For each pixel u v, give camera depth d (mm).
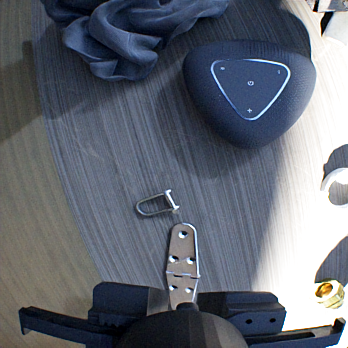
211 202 260
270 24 205
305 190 237
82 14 223
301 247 250
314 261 249
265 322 104
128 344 71
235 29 214
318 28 194
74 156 283
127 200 280
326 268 248
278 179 240
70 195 296
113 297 120
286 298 267
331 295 218
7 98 225
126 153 268
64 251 268
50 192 273
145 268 296
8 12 210
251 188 248
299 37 202
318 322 265
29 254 217
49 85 271
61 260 258
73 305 247
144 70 237
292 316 271
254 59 188
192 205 265
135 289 121
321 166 228
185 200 265
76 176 288
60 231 272
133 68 239
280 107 194
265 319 104
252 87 195
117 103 258
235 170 248
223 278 277
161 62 238
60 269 251
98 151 275
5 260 186
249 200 251
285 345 95
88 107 266
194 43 227
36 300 201
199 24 220
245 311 108
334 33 182
